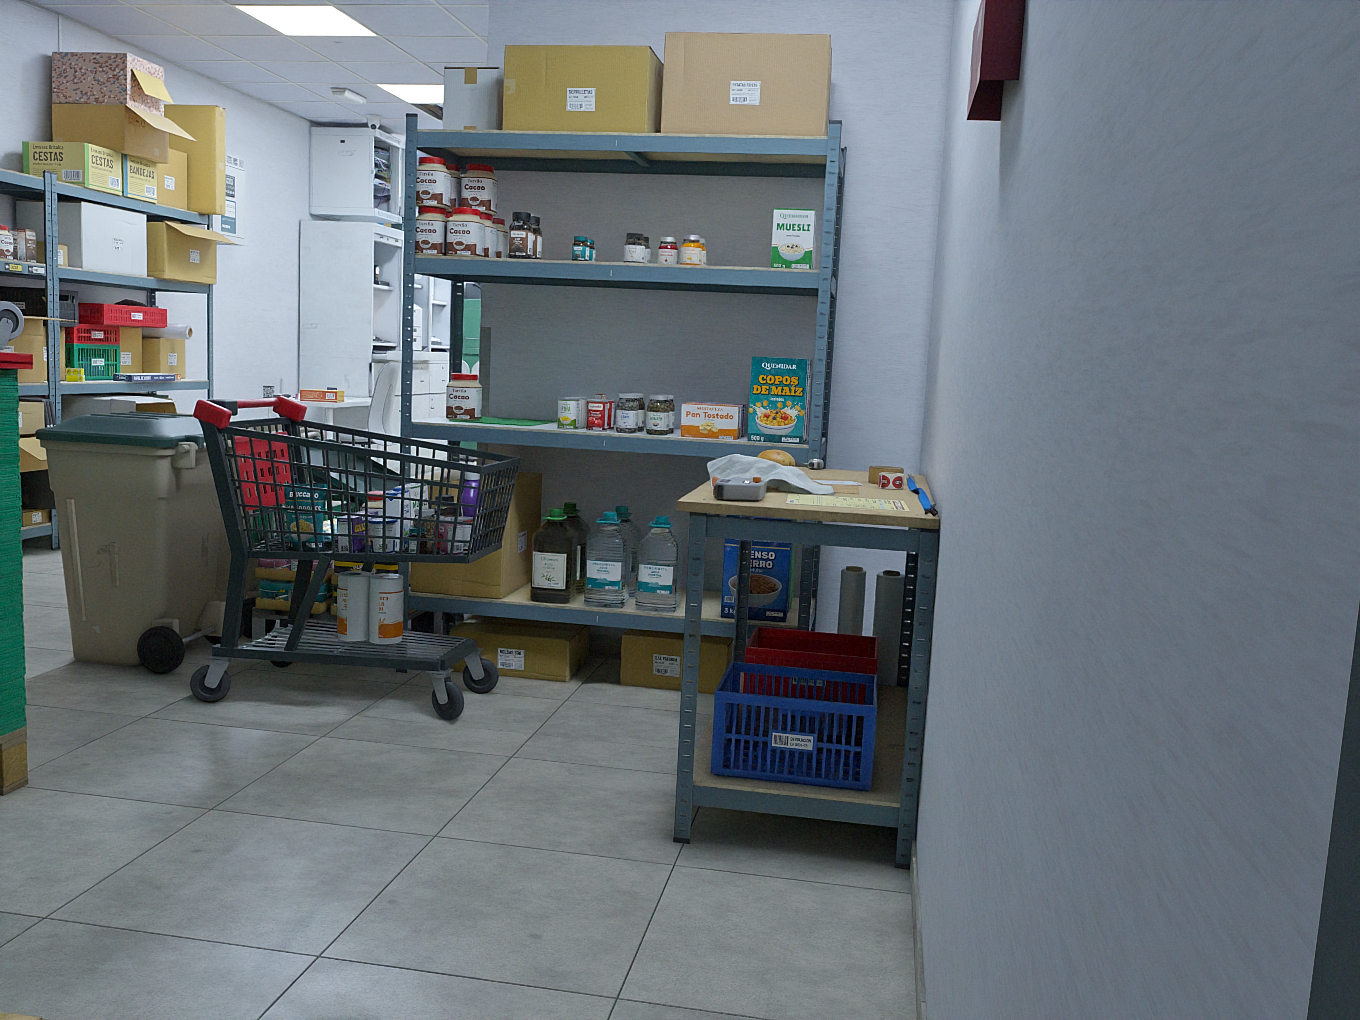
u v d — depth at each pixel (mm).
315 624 4139
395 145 9962
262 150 8939
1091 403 847
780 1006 2190
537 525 4586
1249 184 502
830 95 4303
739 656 3933
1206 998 481
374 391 8868
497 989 2200
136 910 2431
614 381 4567
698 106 3924
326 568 3739
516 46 4019
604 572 4134
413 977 2227
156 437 3979
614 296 4527
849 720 3435
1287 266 446
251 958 2266
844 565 4502
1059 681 901
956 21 3889
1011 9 1560
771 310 4433
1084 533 838
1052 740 914
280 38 7015
